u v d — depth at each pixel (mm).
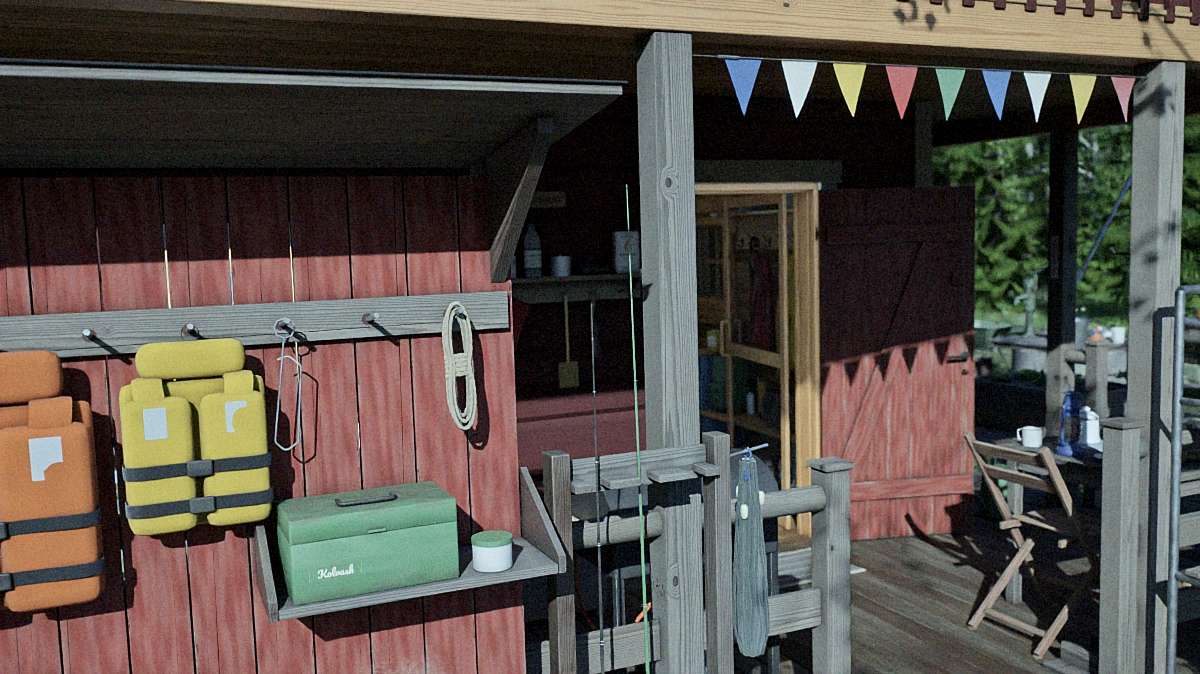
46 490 2080
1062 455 4535
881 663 4220
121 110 1903
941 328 5824
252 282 2324
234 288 2309
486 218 2535
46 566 2095
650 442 3053
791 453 7282
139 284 2230
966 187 5769
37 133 1998
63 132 2008
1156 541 3858
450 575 2319
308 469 2407
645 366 3050
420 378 2498
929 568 5372
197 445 2227
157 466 2158
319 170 4640
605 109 5183
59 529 2092
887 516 5879
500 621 2632
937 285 5797
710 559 2891
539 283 5088
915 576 5255
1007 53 3428
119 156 2223
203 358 2201
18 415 2082
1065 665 4105
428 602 2551
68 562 2111
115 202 2198
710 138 5440
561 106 2154
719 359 7549
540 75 4569
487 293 2527
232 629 2365
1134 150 3804
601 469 2744
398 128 2207
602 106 2183
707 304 8229
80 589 2125
